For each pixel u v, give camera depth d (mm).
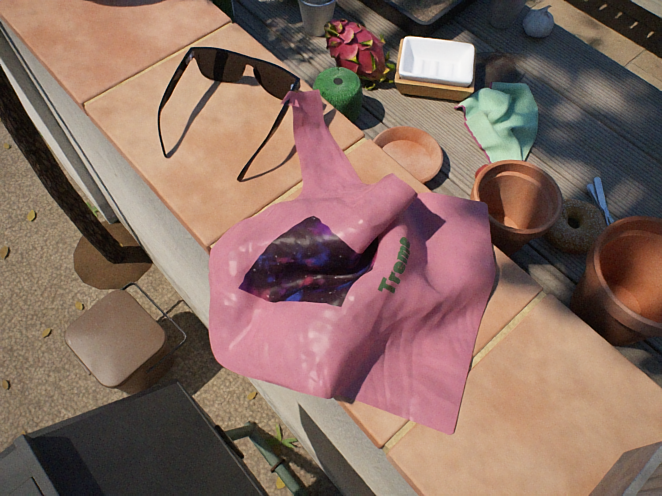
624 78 914
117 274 1662
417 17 923
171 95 700
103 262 1676
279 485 1391
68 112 1042
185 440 671
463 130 858
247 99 698
